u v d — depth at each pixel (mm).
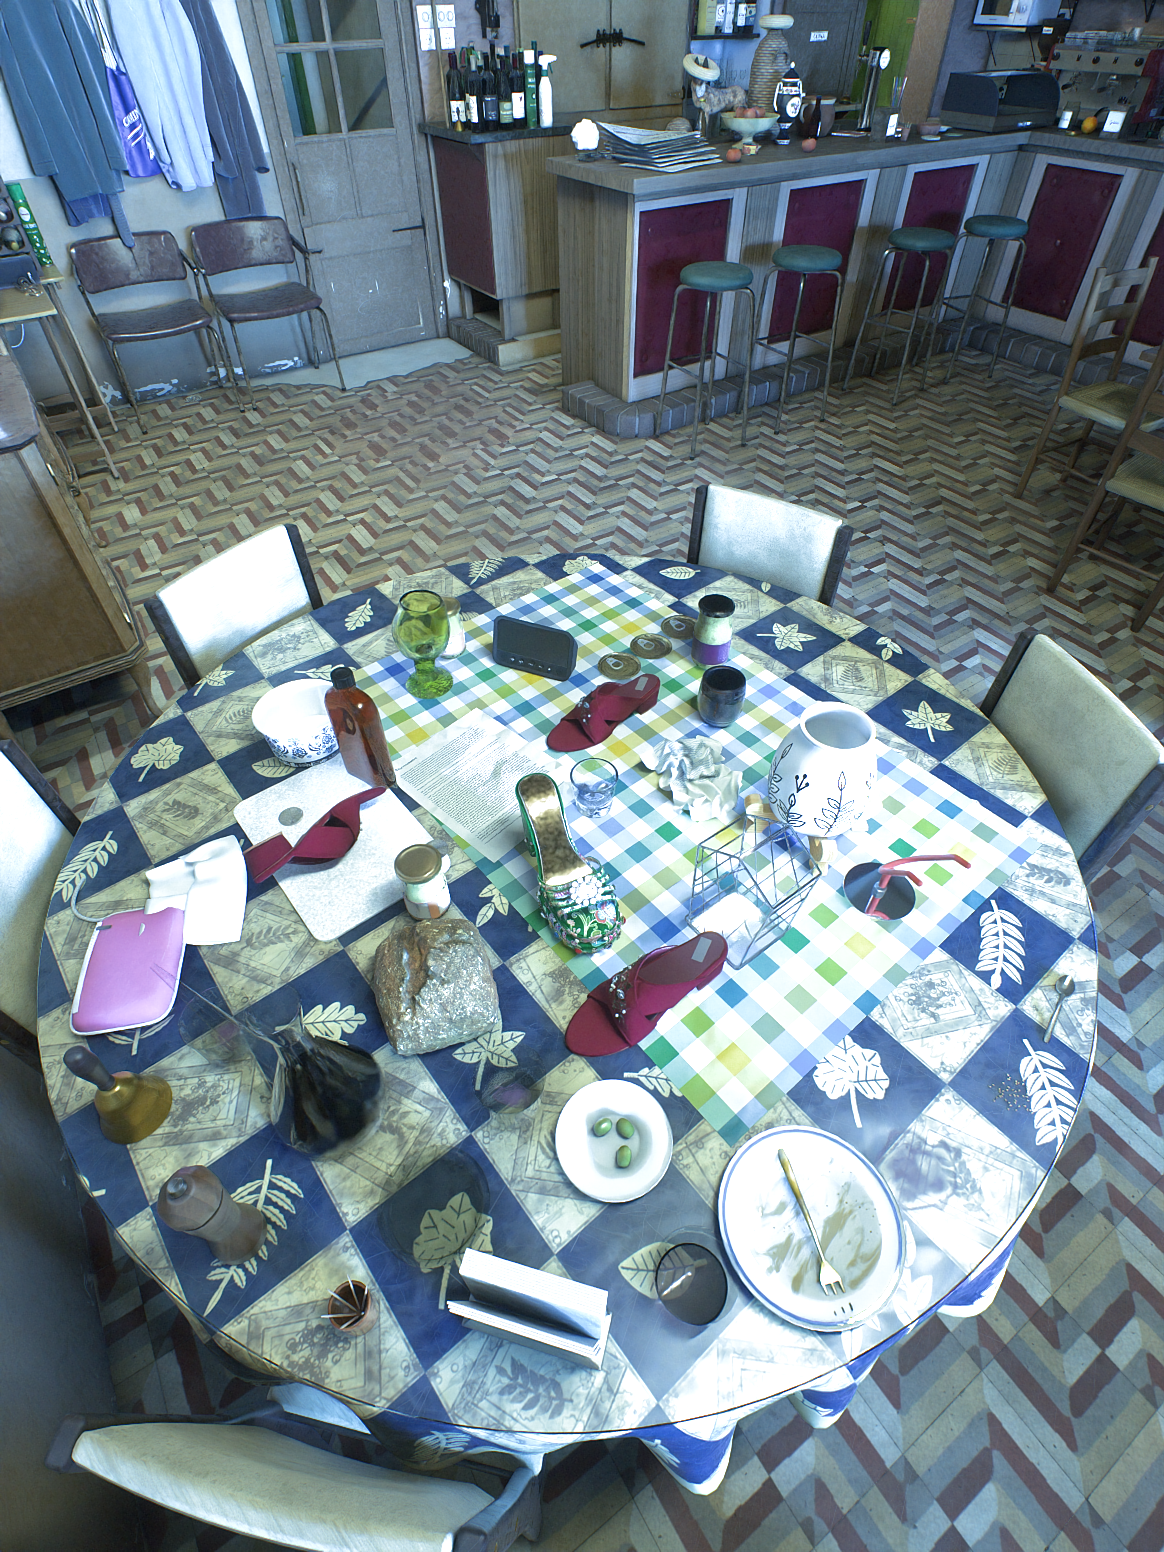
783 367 4339
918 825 1164
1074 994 970
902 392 4366
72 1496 1051
